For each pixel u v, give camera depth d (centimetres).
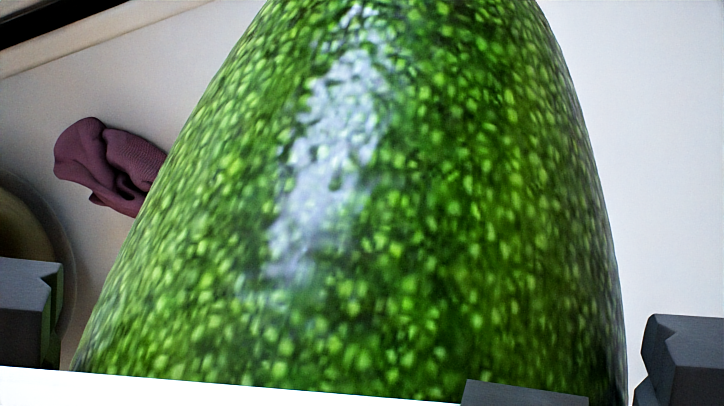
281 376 18.8
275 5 21.9
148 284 20.1
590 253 20.7
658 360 20.3
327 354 18.8
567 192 20.7
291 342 18.9
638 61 55.1
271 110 20.5
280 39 21.2
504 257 19.6
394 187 19.6
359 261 19.2
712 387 19.3
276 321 19.0
